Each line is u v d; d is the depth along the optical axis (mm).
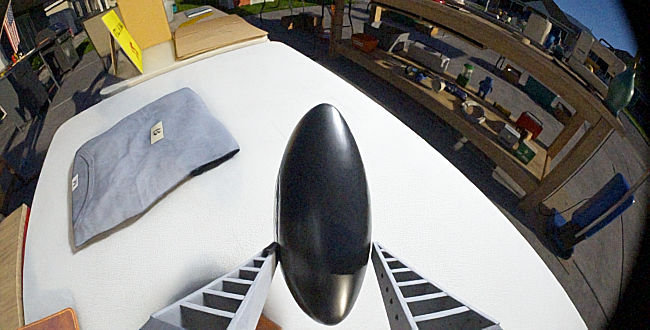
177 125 330
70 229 218
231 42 637
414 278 92
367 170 301
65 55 2543
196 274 204
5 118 2062
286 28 3000
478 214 241
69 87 2320
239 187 284
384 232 238
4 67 1843
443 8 942
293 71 498
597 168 1064
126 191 244
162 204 263
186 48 622
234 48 646
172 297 183
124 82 524
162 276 198
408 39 2871
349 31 2936
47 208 234
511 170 979
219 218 253
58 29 2248
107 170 262
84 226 207
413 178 289
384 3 1332
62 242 201
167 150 290
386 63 1699
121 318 154
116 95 474
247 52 589
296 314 180
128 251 212
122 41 482
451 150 1307
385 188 280
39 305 123
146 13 634
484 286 174
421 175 292
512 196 1018
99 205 224
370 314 176
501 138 1041
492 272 183
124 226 235
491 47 842
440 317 57
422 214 250
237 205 266
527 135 968
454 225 235
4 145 1450
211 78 489
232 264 215
